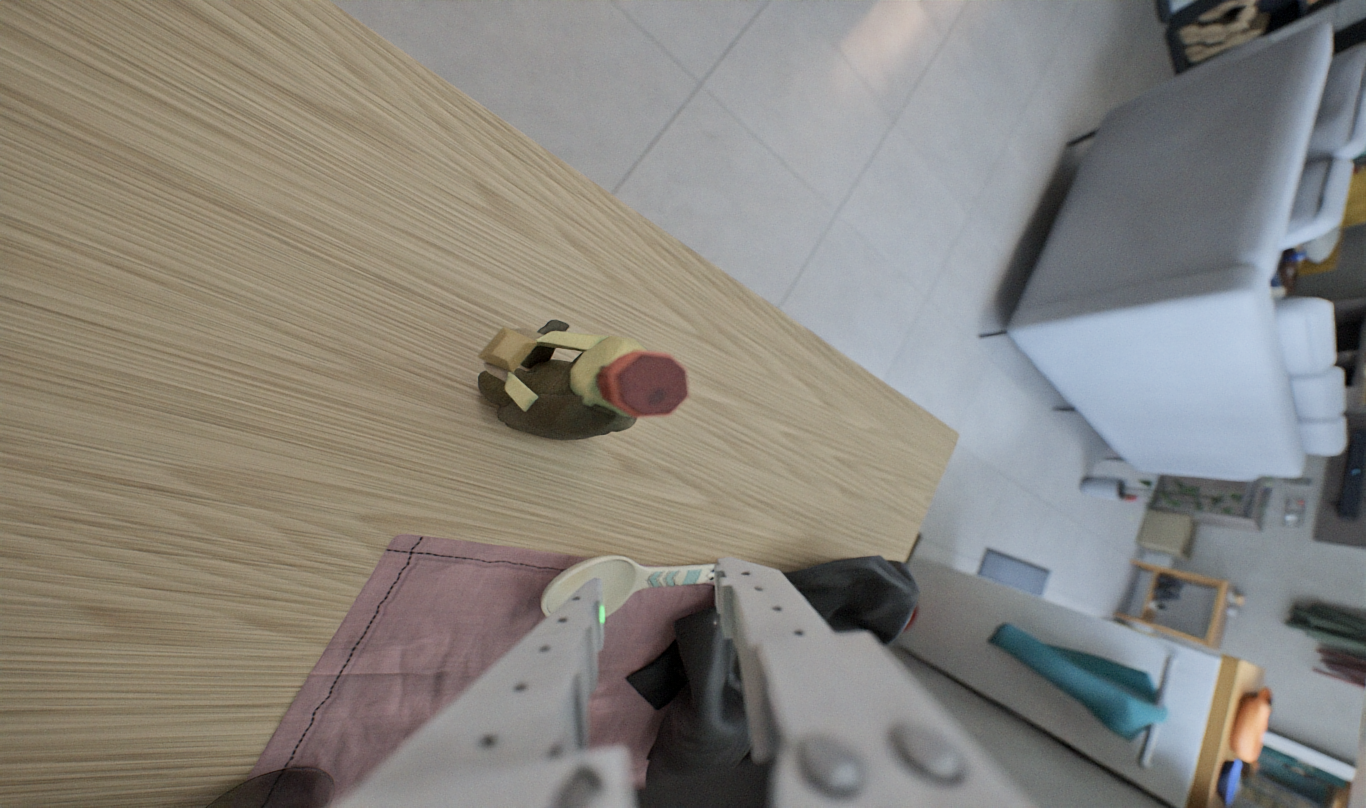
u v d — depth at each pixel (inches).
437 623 6.57
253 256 5.25
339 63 5.51
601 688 8.06
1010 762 30.51
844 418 11.05
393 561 6.21
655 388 2.95
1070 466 92.31
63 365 4.57
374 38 5.67
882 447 11.96
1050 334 58.62
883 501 12.17
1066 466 91.18
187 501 5.12
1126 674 36.48
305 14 5.32
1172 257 49.71
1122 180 61.77
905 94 54.81
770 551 10.07
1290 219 47.65
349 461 5.89
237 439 5.30
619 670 8.17
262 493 5.46
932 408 63.52
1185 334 49.80
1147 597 113.23
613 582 7.87
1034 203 74.76
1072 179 81.78
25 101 4.32
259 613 5.53
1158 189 56.52
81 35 4.47
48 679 4.69
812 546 10.80
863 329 54.19
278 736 5.70
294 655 5.75
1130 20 90.09
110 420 4.77
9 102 4.27
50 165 4.43
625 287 7.73
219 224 5.08
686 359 8.50
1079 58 79.29
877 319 55.45
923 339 60.99
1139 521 121.27
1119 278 53.35
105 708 4.92
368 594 6.09
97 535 4.79
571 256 7.20
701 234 41.06
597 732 8.09
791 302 47.63
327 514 5.81
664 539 8.56
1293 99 49.79
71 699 4.78
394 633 6.29
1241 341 48.04
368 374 5.92
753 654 2.30
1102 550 107.12
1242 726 32.34
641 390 2.88
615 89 35.76
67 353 4.58
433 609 6.53
